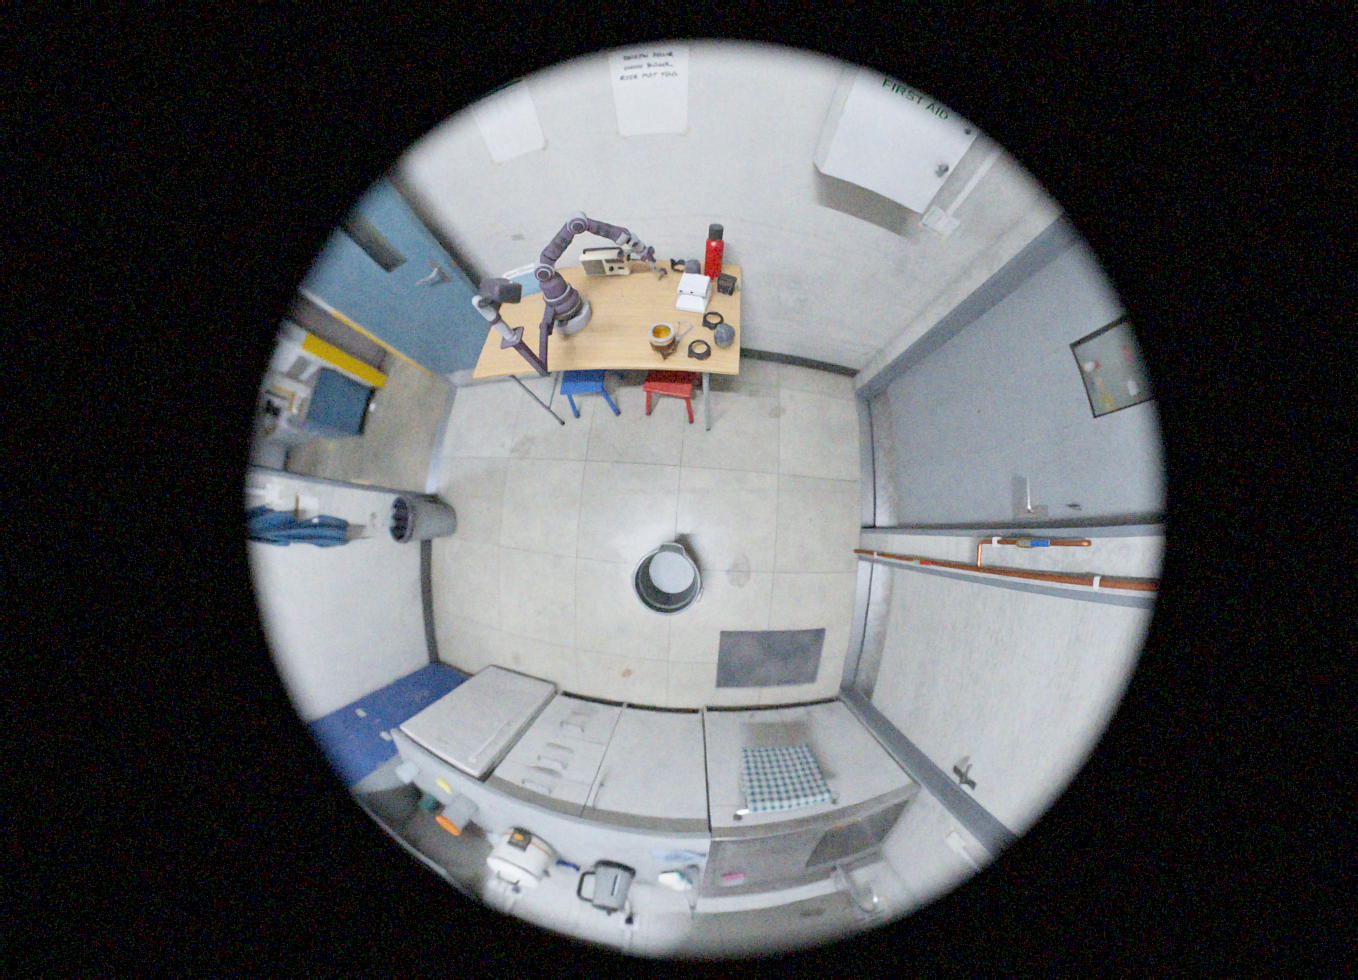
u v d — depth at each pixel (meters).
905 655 1.045
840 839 0.571
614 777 0.740
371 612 0.771
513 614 1.356
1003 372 0.589
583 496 1.451
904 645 1.073
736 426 1.532
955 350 0.817
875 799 0.542
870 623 1.405
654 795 0.677
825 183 0.443
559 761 0.725
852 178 0.343
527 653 1.335
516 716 0.912
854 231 0.599
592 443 1.482
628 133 0.308
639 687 1.357
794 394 1.573
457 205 0.359
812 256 0.765
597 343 0.792
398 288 0.477
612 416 1.503
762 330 1.293
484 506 1.410
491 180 0.329
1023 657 0.432
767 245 0.752
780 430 1.543
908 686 0.955
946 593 0.882
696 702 1.364
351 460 1.340
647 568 1.369
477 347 1.070
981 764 0.384
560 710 1.105
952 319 0.724
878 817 0.582
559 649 1.354
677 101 0.214
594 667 1.355
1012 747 0.306
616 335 0.798
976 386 0.738
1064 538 0.340
